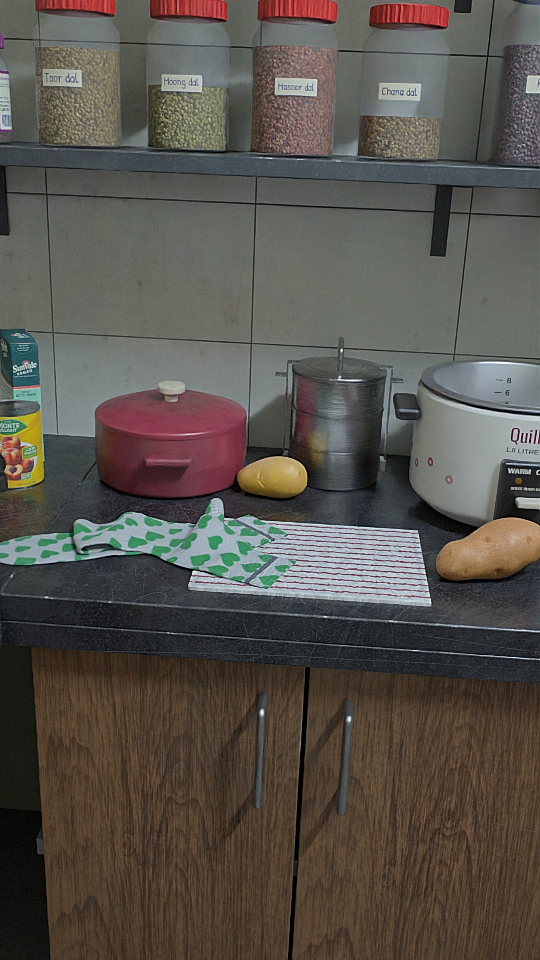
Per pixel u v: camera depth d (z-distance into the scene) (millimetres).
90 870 1114
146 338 1384
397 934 1114
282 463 1208
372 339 1360
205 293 1354
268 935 1130
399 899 1095
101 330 1385
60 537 1084
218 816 1071
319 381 1214
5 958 1412
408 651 948
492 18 1200
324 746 1026
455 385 1260
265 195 1299
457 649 943
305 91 1068
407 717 1004
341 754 984
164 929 1139
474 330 1344
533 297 1321
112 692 1021
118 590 975
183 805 1069
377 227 1303
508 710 992
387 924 1110
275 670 995
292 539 1103
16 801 1714
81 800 1077
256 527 1124
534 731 999
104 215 1325
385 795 1043
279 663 964
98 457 1243
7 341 1263
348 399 1217
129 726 1035
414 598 976
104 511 1170
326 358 1297
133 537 1073
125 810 1078
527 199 1275
